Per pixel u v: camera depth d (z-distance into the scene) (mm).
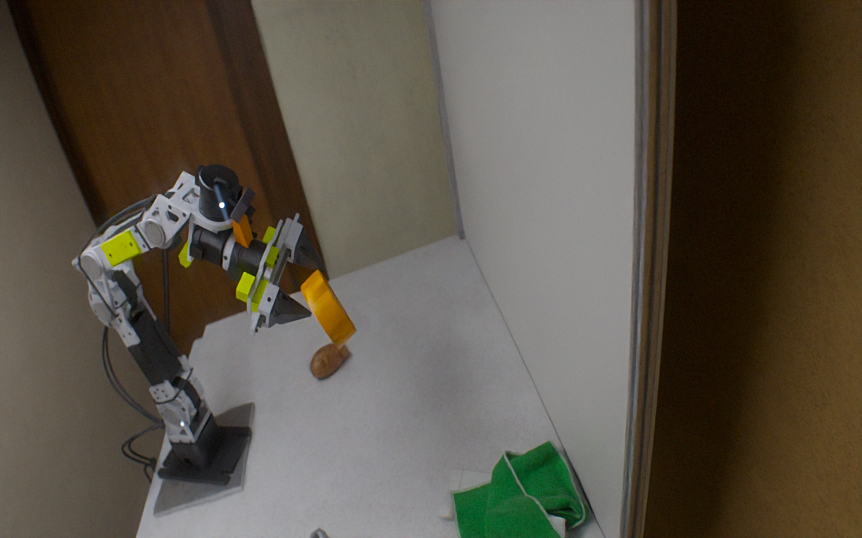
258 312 730
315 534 844
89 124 1772
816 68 393
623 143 436
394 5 1762
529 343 968
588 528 750
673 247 710
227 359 1328
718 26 512
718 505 708
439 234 2173
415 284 1380
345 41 1779
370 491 904
